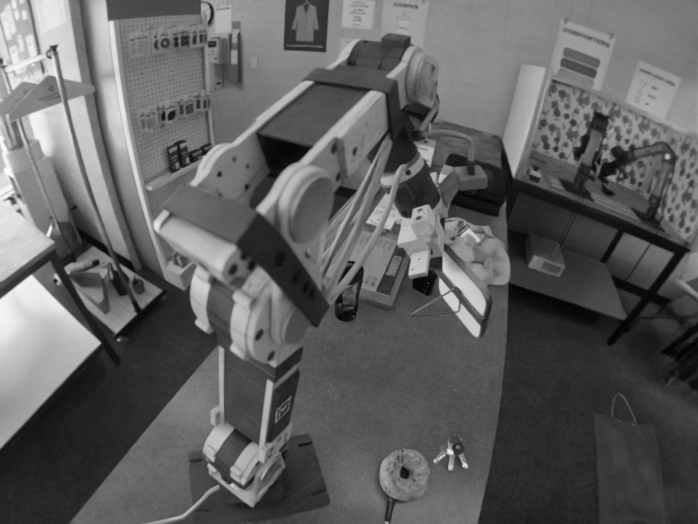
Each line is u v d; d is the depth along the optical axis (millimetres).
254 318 190
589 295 1805
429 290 752
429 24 1867
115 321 1515
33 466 885
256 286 194
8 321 1236
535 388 1505
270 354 222
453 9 1732
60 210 1909
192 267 1943
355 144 203
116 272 1702
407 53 237
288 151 237
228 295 198
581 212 1399
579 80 1613
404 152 328
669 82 1274
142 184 1527
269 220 163
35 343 1179
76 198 1915
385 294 735
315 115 206
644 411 1292
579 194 1329
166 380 1422
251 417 280
